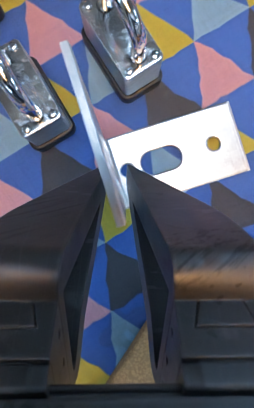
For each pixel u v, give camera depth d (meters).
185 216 0.091
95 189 0.114
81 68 0.192
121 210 0.071
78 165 0.191
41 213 0.091
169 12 0.193
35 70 0.157
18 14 0.191
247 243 0.077
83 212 0.095
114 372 0.183
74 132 0.188
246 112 0.193
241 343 0.067
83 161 0.191
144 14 0.192
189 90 0.192
